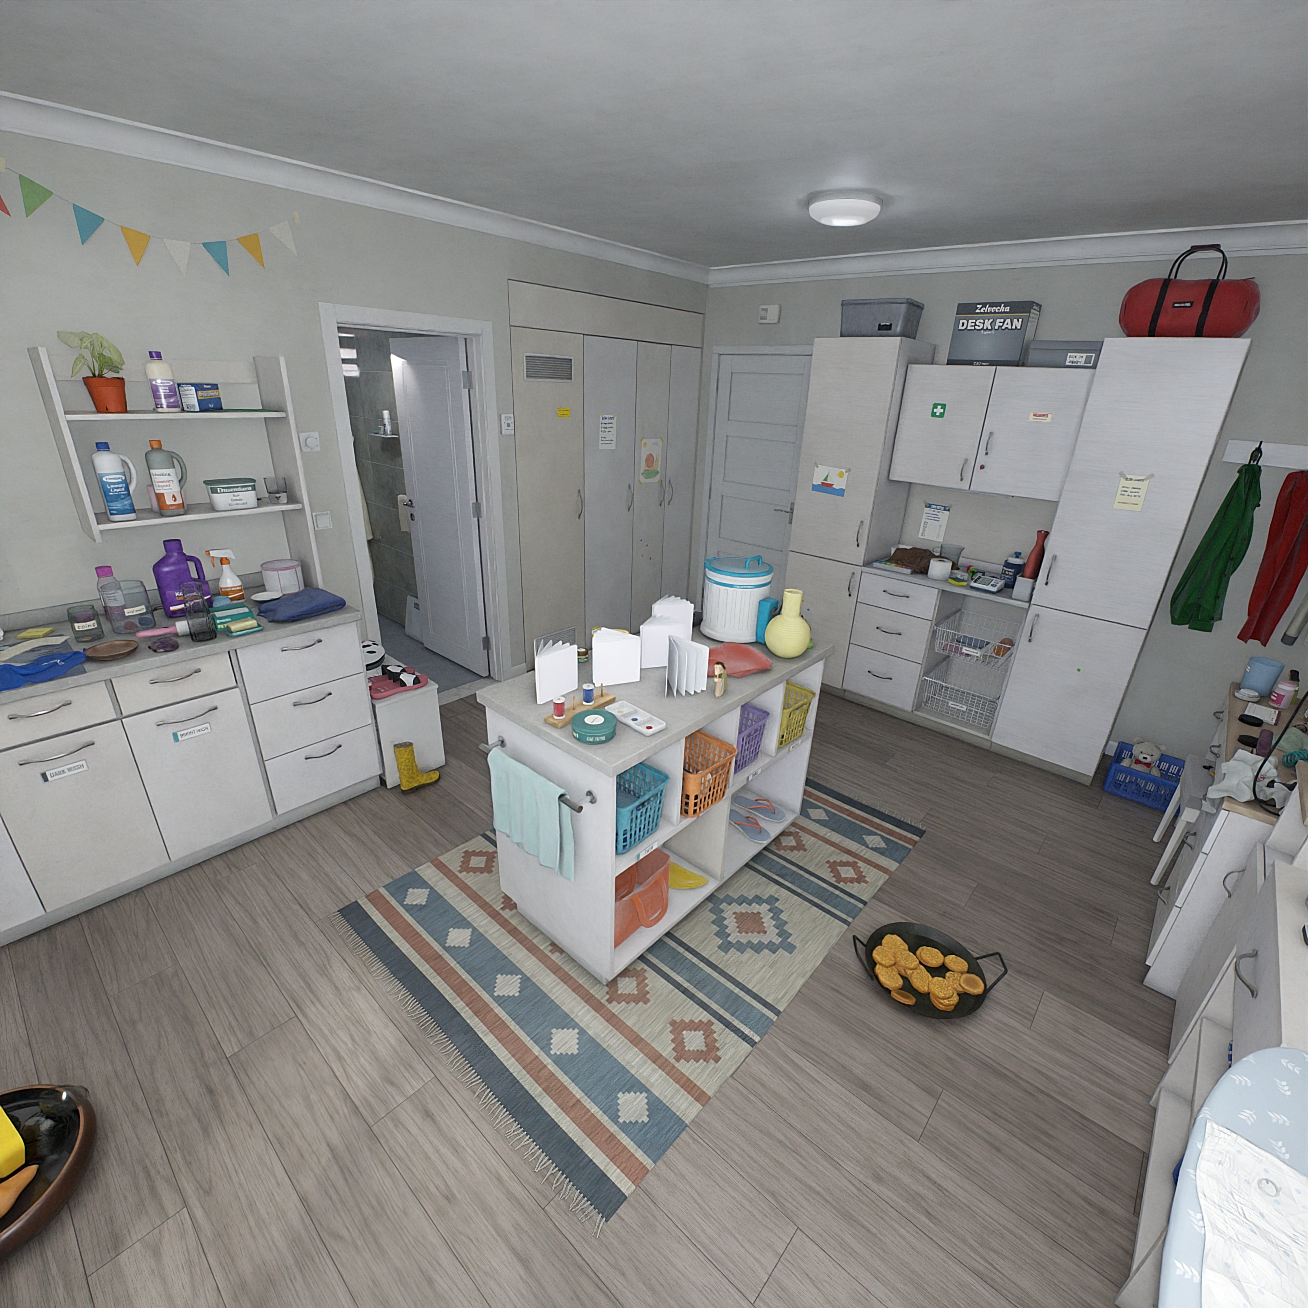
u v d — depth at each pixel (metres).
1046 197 2.464
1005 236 3.086
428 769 3.148
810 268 3.928
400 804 2.906
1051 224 2.829
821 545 3.862
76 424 2.247
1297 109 1.603
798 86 1.682
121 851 2.216
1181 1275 0.698
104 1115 1.624
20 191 1.973
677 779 1.937
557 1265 1.394
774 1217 1.497
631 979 2.095
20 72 1.709
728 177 2.451
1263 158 1.932
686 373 4.562
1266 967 1.230
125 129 2.078
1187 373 2.547
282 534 2.880
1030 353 3.060
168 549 2.381
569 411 3.887
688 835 2.422
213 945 2.141
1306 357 2.654
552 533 4.074
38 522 2.248
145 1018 1.882
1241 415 2.844
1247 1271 0.699
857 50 1.485
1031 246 3.150
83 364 2.099
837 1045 1.913
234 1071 1.753
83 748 2.046
